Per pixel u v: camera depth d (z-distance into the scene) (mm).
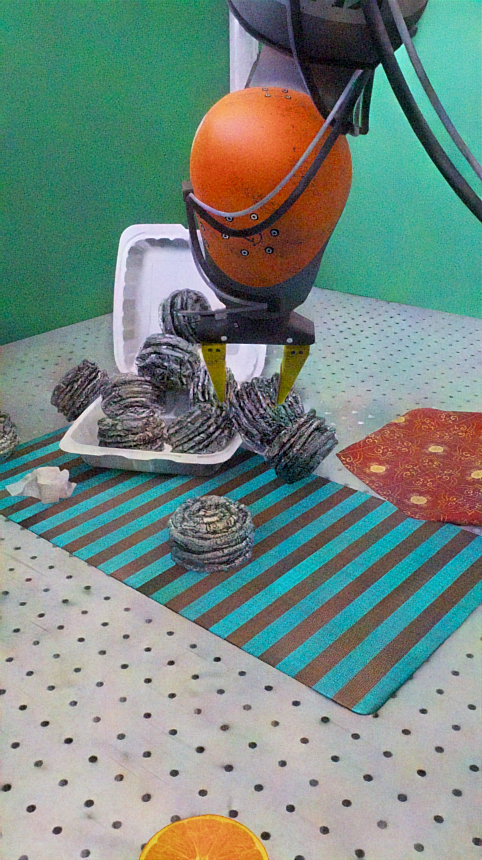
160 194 1511
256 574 734
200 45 1493
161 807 509
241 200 611
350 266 1585
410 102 316
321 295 1596
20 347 1315
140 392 962
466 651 641
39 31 1230
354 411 1077
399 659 630
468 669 622
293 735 562
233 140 589
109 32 1330
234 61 1555
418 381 1173
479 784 524
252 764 539
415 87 1390
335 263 1604
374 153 1477
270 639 652
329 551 768
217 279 668
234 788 522
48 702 592
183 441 885
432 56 1355
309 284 724
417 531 799
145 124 1439
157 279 1080
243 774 532
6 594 717
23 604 702
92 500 857
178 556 741
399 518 822
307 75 525
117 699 594
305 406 1090
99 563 750
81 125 1334
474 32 1300
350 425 1034
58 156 1314
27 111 1249
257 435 881
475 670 621
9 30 1192
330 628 664
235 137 588
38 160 1287
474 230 1405
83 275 1417
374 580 725
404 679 610
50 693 600
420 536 791
